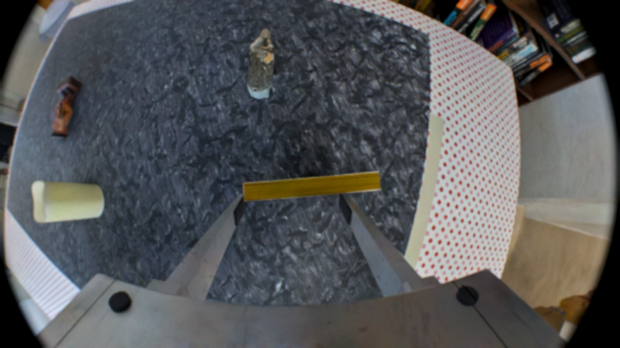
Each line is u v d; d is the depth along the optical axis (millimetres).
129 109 334
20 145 308
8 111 1034
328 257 321
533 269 1196
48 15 564
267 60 290
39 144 314
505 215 339
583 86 313
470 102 361
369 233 101
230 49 351
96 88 337
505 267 1194
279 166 333
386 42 364
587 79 282
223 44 352
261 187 152
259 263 317
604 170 243
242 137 335
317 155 336
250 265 316
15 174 297
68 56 345
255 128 337
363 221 115
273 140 336
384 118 346
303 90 346
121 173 321
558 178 454
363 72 354
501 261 328
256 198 151
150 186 322
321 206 329
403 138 344
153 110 335
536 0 309
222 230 106
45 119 323
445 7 498
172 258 311
